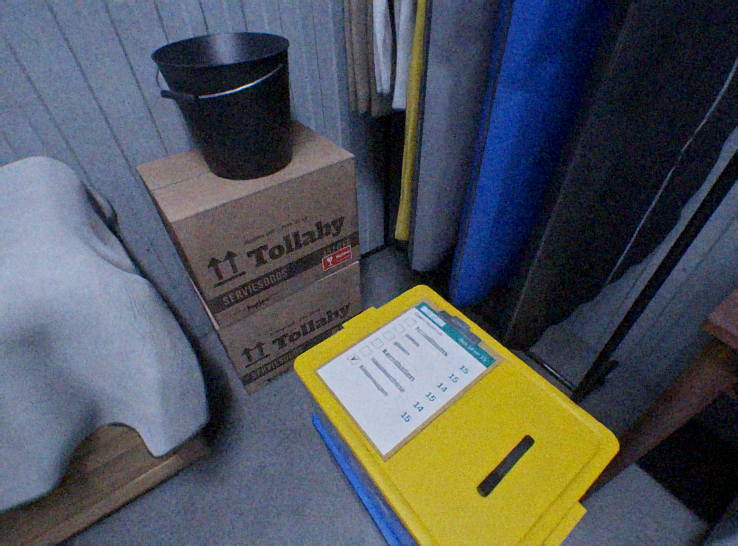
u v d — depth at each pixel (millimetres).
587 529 986
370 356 777
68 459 756
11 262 556
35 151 882
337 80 1213
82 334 620
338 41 1145
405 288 1643
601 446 639
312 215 1016
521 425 672
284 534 997
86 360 658
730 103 675
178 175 943
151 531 1011
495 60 573
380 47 846
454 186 870
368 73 1006
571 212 577
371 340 806
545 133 666
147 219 1109
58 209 684
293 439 1179
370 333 820
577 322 1398
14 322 555
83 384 715
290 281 1101
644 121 500
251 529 1008
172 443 784
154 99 960
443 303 881
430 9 622
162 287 1265
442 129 742
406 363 762
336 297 1268
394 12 933
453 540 551
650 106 485
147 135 990
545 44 542
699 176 840
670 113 540
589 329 1374
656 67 437
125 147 982
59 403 678
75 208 743
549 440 651
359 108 1037
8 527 830
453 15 613
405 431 662
